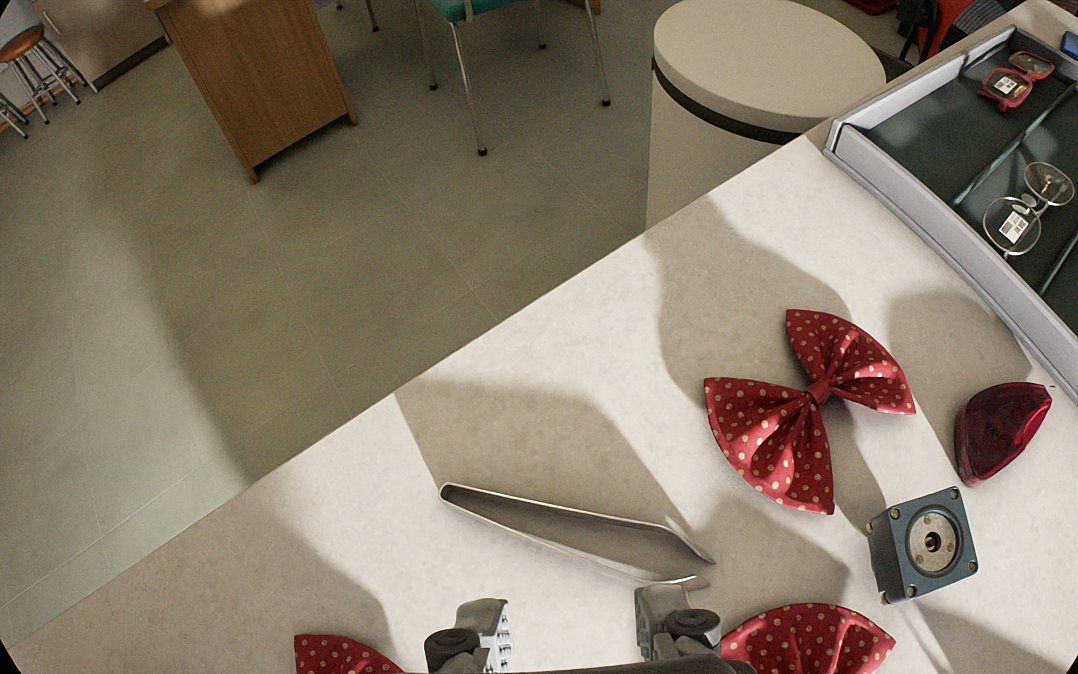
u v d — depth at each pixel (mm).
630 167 1549
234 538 235
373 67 1984
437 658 108
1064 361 221
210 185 1731
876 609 193
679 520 226
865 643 180
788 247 294
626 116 1671
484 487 241
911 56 1827
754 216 307
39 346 1449
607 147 1601
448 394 267
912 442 229
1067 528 191
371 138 1736
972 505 208
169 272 1533
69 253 1680
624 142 1607
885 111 327
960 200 286
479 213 1505
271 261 1497
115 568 1045
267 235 1555
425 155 1658
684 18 726
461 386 268
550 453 247
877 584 185
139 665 199
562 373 267
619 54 1865
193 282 1495
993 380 238
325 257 1481
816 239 295
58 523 1110
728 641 190
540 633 207
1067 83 364
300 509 241
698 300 281
